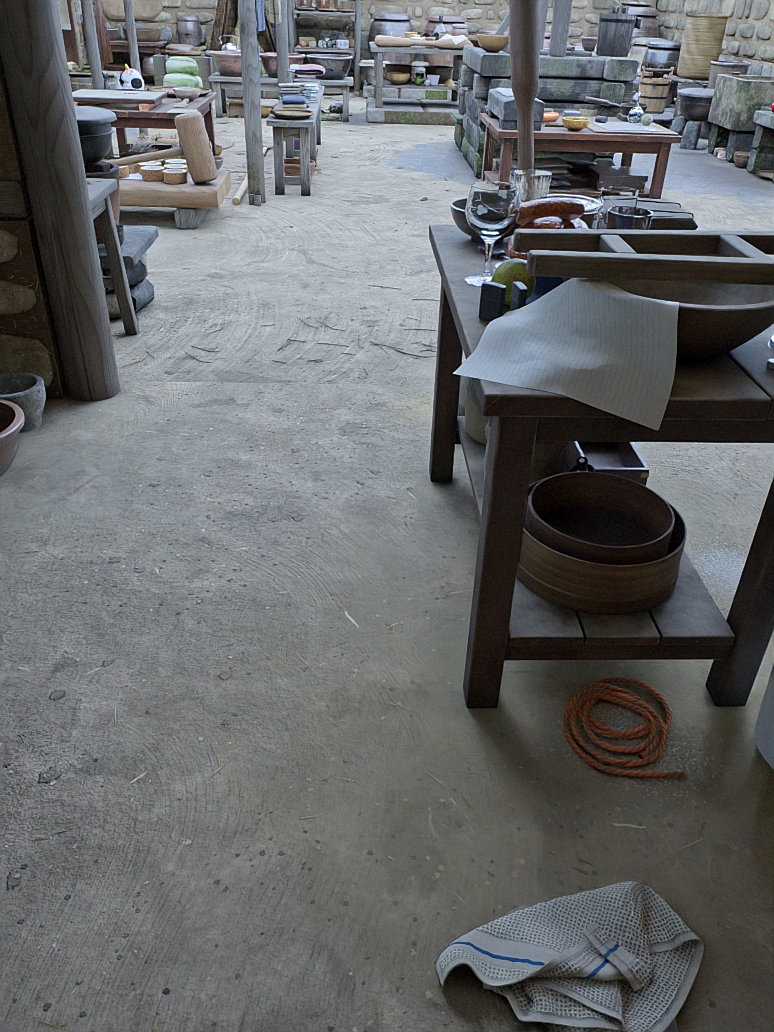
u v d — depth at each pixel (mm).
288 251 3761
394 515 1900
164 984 995
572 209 1439
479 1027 965
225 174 4227
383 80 7783
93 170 2727
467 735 1345
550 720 1379
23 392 2114
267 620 1571
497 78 5068
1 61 1939
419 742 1329
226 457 2105
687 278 1099
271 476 2032
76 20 8988
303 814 1206
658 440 1138
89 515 1857
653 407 1043
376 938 1052
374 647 1517
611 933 1047
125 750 1294
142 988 990
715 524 1914
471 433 1876
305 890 1104
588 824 1208
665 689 1450
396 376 2586
